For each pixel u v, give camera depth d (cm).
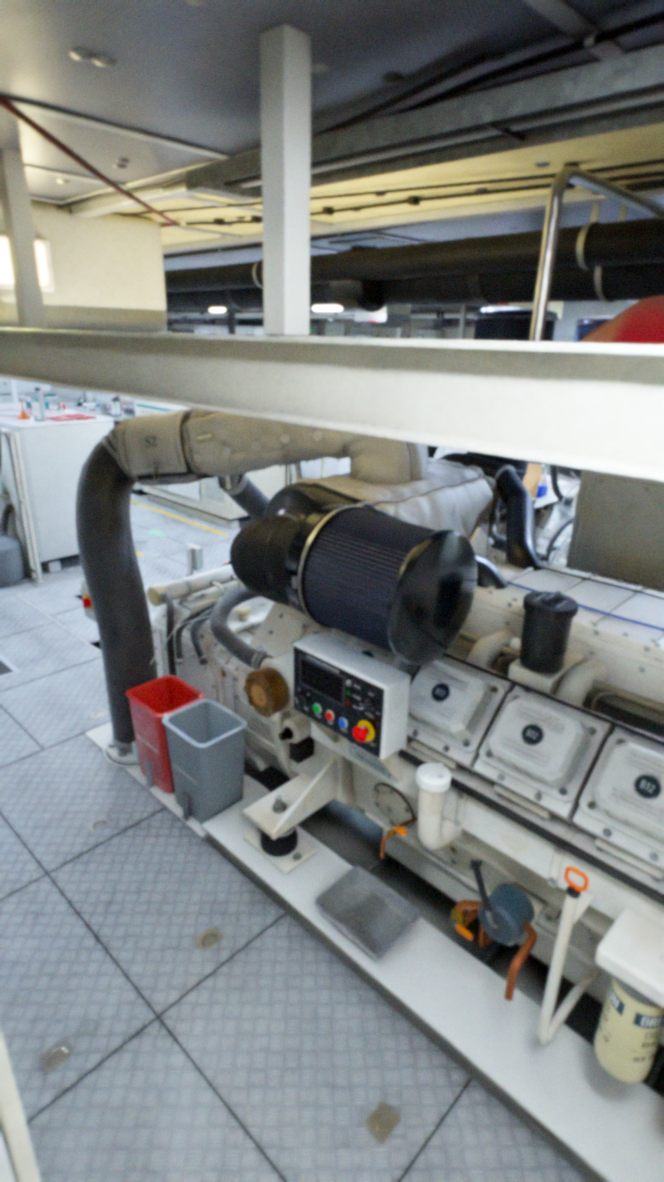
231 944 200.7
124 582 259.8
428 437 64.7
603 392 54.1
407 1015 182.8
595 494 241.2
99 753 289.6
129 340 102.9
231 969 192.8
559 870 148.5
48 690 339.0
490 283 170.3
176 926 206.3
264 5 61.4
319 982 189.5
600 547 245.1
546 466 513.1
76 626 412.7
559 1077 161.0
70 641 392.7
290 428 224.2
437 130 72.9
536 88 64.6
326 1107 158.9
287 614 257.9
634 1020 128.5
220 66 75.8
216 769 239.1
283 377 80.5
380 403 70.9
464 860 203.1
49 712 319.6
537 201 140.7
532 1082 159.8
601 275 148.3
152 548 564.0
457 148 83.9
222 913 211.3
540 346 54.1
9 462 462.7
